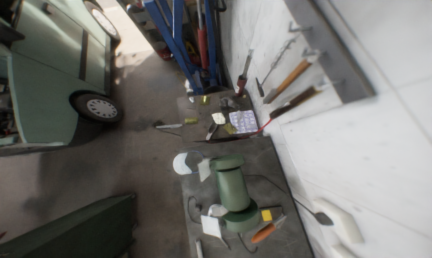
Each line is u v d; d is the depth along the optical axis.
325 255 0.398
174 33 0.852
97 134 1.271
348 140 0.231
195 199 0.528
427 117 0.138
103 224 0.968
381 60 0.162
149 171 1.456
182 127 0.738
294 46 0.305
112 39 1.918
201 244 0.497
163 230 1.287
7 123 1.078
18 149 0.995
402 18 0.138
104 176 1.475
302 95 0.242
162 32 0.661
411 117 0.149
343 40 0.199
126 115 1.672
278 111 0.348
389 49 0.153
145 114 1.657
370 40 0.168
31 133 0.840
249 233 0.496
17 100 0.801
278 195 0.524
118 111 1.606
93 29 1.529
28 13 0.968
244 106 0.747
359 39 0.179
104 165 1.510
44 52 0.998
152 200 1.370
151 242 1.266
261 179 0.545
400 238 0.190
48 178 1.514
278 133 0.510
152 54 1.925
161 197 1.372
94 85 1.356
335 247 0.307
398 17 0.140
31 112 0.846
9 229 1.389
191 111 0.762
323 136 0.287
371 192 0.215
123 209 1.164
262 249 0.479
